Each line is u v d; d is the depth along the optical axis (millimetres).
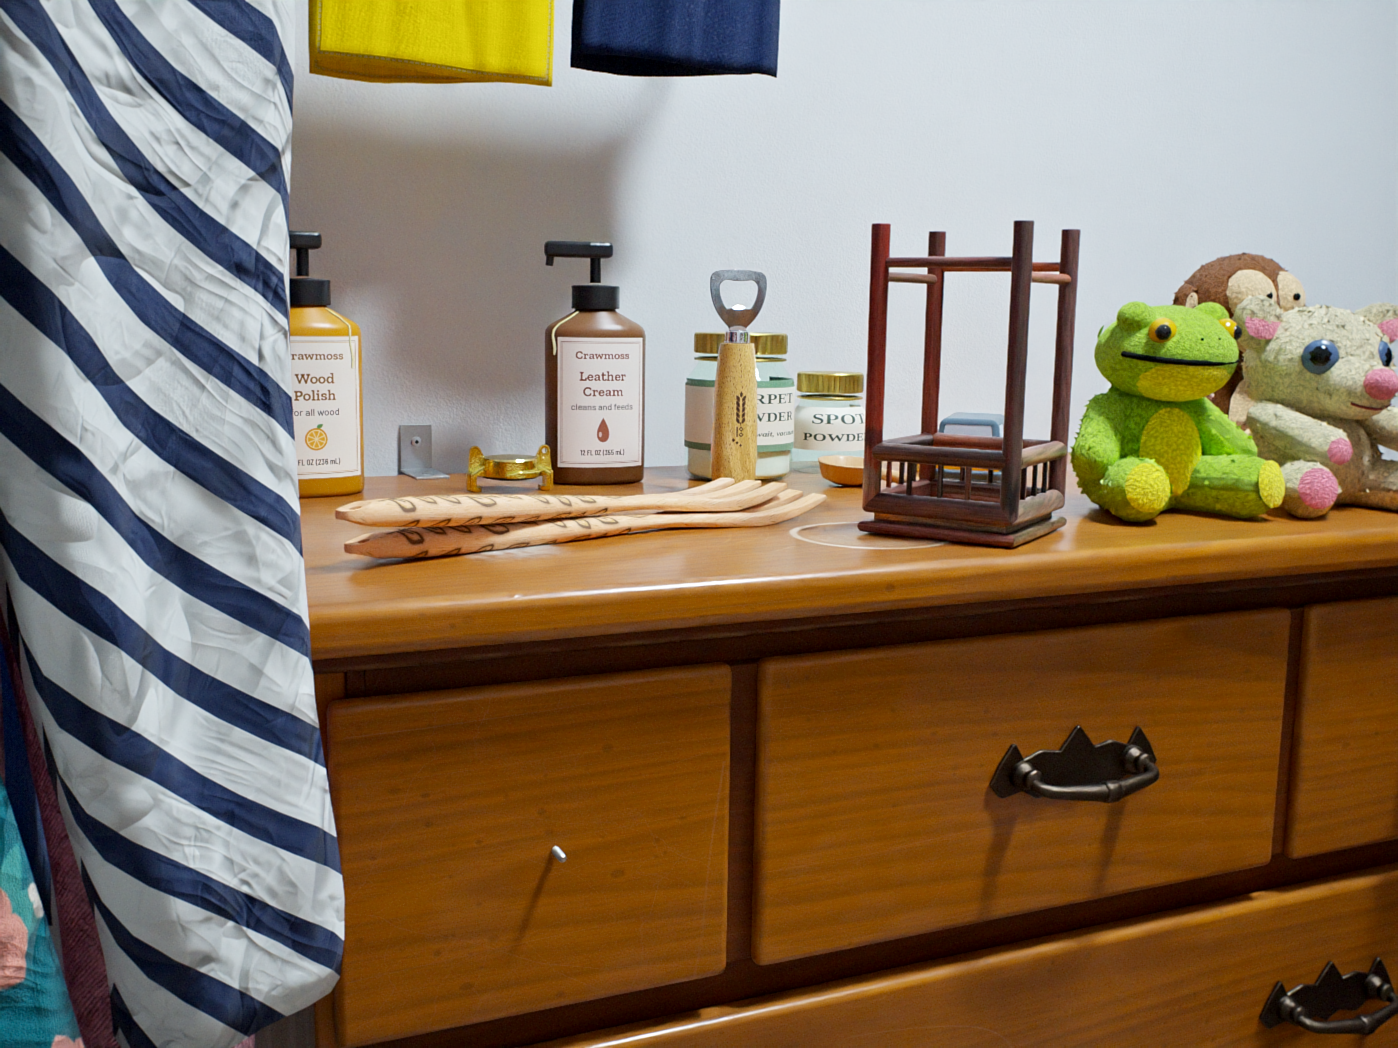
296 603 455
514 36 857
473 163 1016
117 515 406
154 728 421
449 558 679
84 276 382
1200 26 1268
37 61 361
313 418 870
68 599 395
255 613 446
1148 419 857
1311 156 1346
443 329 1025
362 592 596
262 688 449
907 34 1146
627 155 1063
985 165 1196
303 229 974
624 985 671
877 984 737
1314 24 1323
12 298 370
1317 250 1367
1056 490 792
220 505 436
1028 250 705
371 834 607
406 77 887
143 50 407
